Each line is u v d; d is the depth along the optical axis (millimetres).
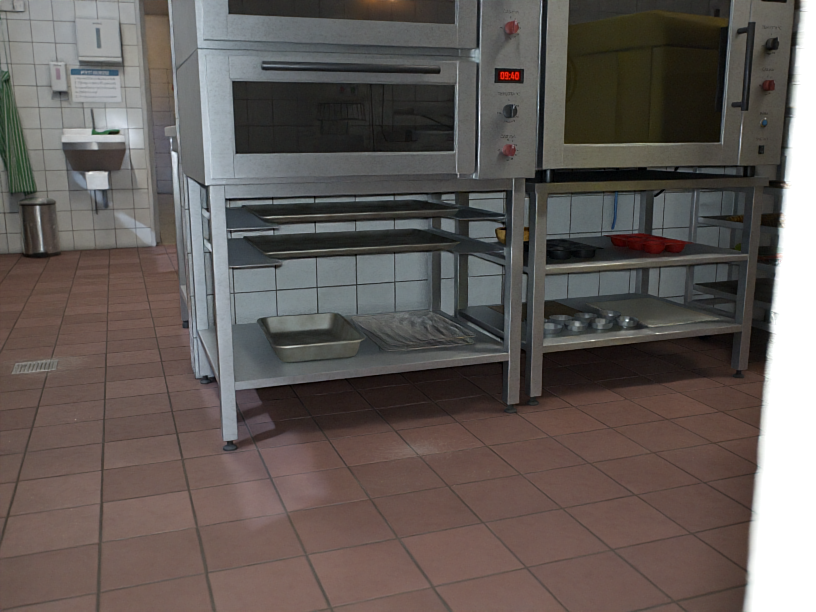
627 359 3042
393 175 2163
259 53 1982
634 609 1440
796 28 2738
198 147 2087
